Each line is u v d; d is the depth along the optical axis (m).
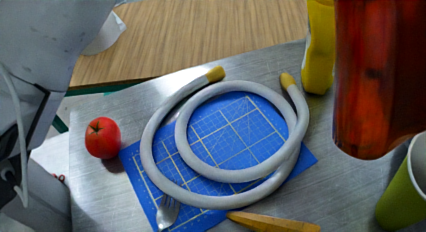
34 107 0.157
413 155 0.284
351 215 0.354
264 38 0.748
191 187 0.405
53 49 0.158
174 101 0.477
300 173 0.398
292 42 0.541
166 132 0.460
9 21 0.136
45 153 0.571
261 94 0.464
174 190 0.367
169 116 0.480
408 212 0.256
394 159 0.386
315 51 0.393
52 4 0.141
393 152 0.392
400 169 0.268
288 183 0.393
